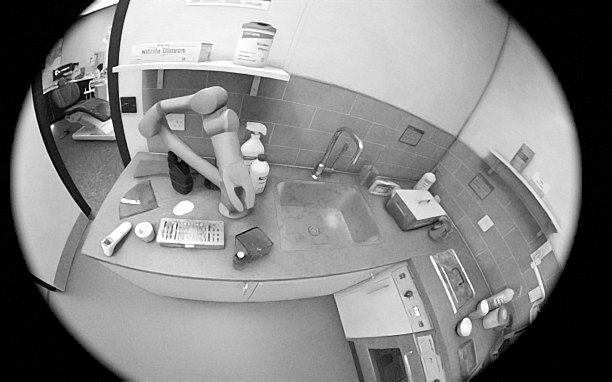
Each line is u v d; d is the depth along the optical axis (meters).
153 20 0.328
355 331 0.852
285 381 0.605
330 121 0.807
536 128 0.401
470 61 0.568
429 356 0.345
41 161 0.419
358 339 0.796
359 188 0.977
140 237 0.415
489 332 0.302
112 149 1.786
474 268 0.674
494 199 0.700
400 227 0.802
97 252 0.329
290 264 0.544
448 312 0.448
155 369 0.390
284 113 0.747
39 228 0.368
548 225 0.308
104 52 1.704
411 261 0.661
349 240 0.897
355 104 0.756
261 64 0.470
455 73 0.639
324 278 0.666
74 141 1.578
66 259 0.590
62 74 1.269
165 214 0.544
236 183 0.428
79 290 0.533
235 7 0.387
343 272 0.562
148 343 0.548
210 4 0.353
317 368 0.729
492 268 0.592
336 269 0.565
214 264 0.473
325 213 1.011
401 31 0.497
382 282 0.806
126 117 0.588
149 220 0.502
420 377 0.286
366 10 0.433
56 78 1.158
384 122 0.845
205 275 0.436
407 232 0.796
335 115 0.787
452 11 0.354
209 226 0.561
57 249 0.516
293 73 0.628
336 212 1.037
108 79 0.422
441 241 0.801
